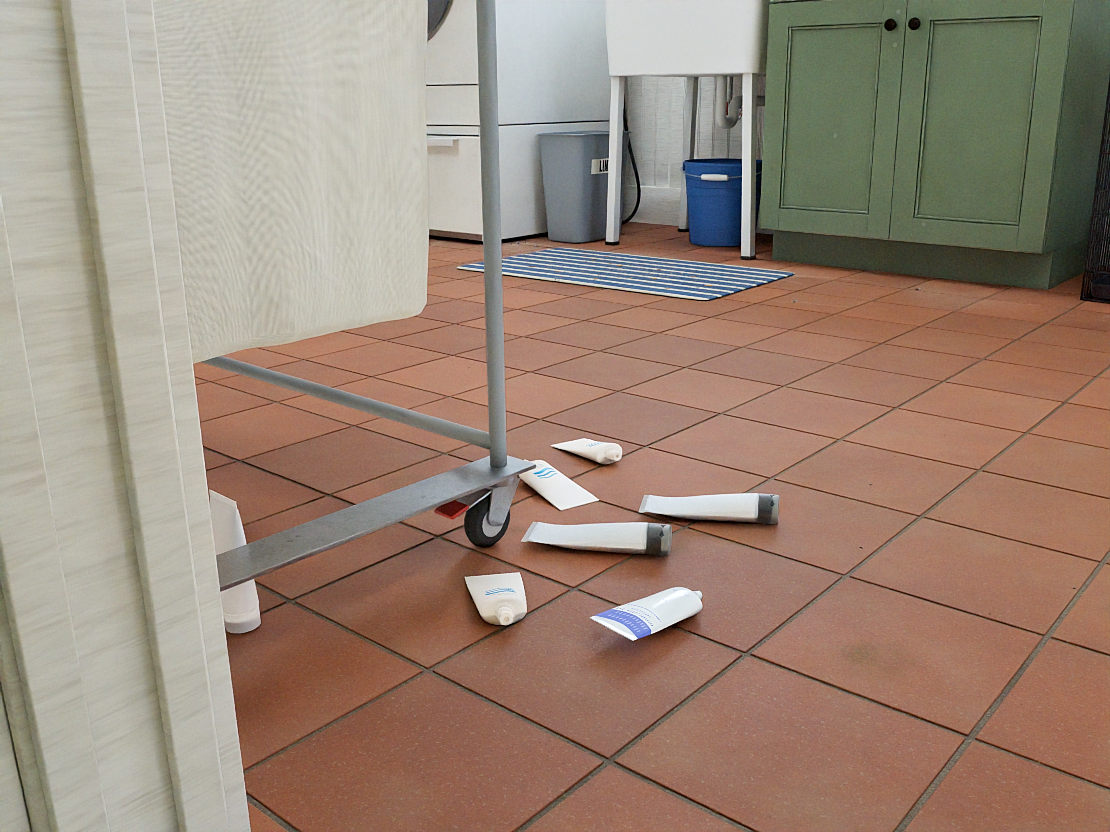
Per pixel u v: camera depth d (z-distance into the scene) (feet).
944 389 5.708
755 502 3.904
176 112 2.719
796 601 3.347
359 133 3.173
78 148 1.598
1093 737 2.613
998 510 4.051
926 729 2.661
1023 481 4.349
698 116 12.323
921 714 2.725
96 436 1.711
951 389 5.707
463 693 2.848
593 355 6.513
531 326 7.341
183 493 1.860
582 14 11.676
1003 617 3.224
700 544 3.778
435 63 11.024
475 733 2.668
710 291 8.466
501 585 3.373
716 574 3.541
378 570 3.593
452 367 6.259
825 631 3.156
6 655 1.660
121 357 1.684
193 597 1.877
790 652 3.040
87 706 1.788
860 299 8.212
